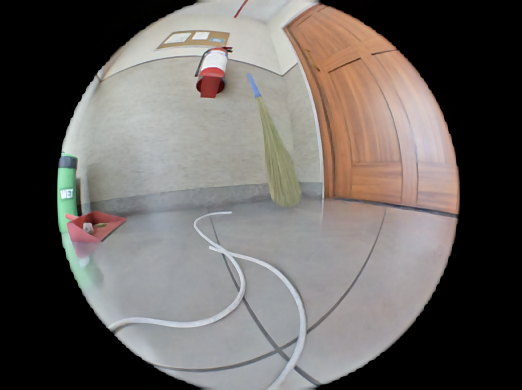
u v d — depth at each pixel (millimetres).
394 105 173
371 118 325
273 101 682
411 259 51
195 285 101
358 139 429
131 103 261
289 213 389
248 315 69
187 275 115
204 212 447
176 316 52
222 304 80
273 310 74
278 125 716
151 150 397
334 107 486
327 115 546
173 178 471
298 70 539
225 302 83
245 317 67
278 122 715
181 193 488
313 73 501
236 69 522
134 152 348
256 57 565
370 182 405
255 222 324
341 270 108
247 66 551
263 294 96
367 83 245
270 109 677
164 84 339
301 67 523
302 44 409
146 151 384
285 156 483
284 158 473
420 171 150
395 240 112
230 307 74
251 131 633
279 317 65
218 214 416
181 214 415
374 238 149
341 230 217
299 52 464
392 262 74
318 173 633
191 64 373
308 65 479
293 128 751
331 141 572
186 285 97
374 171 378
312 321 54
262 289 103
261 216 376
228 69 498
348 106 414
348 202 467
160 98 357
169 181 463
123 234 175
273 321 62
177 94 400
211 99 499
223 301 84
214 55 305
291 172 479
